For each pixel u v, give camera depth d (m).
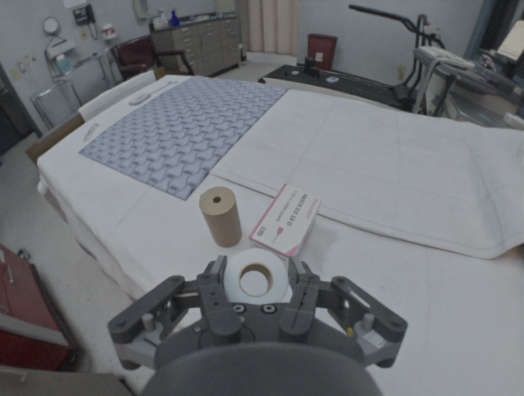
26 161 1.835
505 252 0.244
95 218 0.394
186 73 1.938
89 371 0.637
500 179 0.285
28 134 2.411
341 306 0.117
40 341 0.445
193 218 0.400
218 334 0.065
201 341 0.069
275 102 0.715
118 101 0.906
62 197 0.464
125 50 1.627
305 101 0.723
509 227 0.226
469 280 0.245
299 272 0.135
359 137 0.548
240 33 3.157
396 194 0.405
